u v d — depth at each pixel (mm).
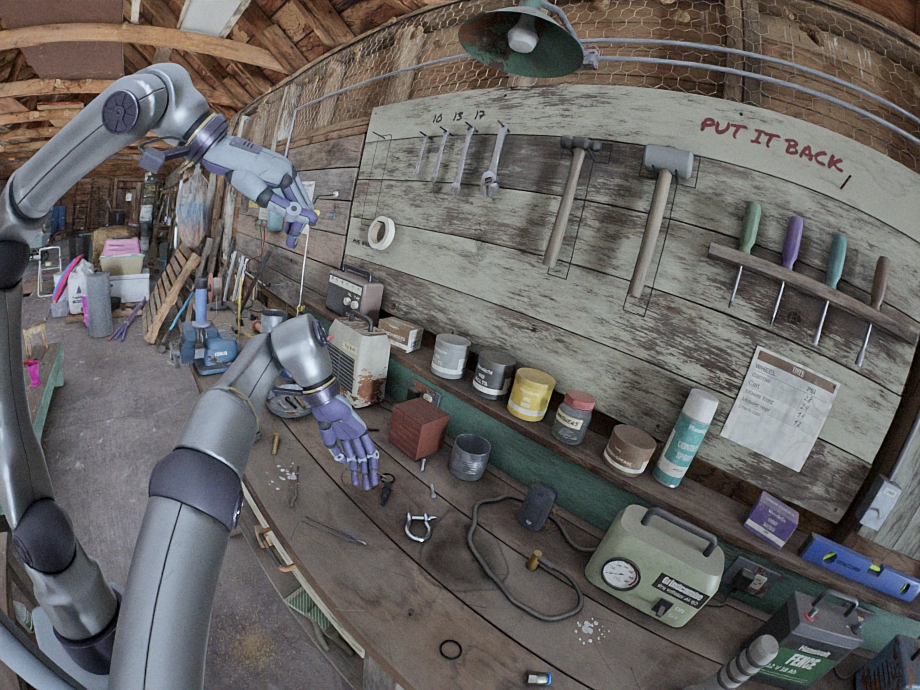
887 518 307
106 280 2279
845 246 356
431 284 1049
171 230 6487
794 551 411
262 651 816
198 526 214
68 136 145
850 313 381
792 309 477
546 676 330
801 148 401
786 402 495
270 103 2071
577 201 736
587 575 526
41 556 159
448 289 1009
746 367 549
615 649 386
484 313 939
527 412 769
